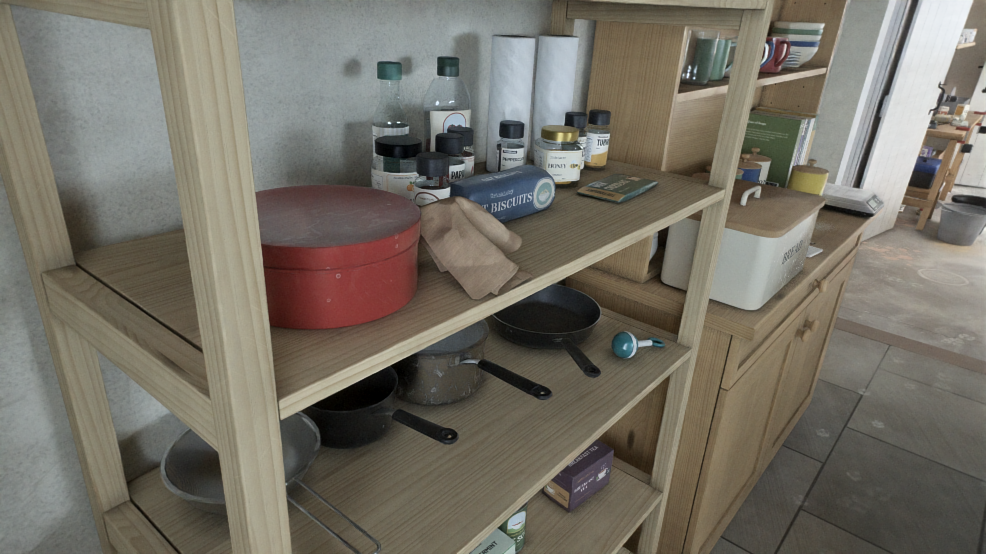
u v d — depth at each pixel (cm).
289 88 86.3
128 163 73.6
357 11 91.0
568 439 95.4
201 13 34.6
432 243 67.8
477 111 117.0
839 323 336.5
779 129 204.5
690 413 146.1
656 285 145.1
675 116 177.4
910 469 231.4
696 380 142.6
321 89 90.1
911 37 385.0
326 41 88.5
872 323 338.9
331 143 94.2
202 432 49.5
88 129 69.6
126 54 70.2
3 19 57.4
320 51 88.3
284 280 54.7
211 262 39.5
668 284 144.8
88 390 72.6
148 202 76.6
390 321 59.2
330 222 59.8
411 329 58.0
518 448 92.8
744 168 189.3
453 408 101.0
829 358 302.1
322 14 86.8
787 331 170.3
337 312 56.6
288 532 51.8
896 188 464.7
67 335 69.1
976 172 620.7
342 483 84.5
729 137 107.1
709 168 175.4
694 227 136.7
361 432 89.5
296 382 49.3
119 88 70.7
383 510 80.5
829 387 278.6
